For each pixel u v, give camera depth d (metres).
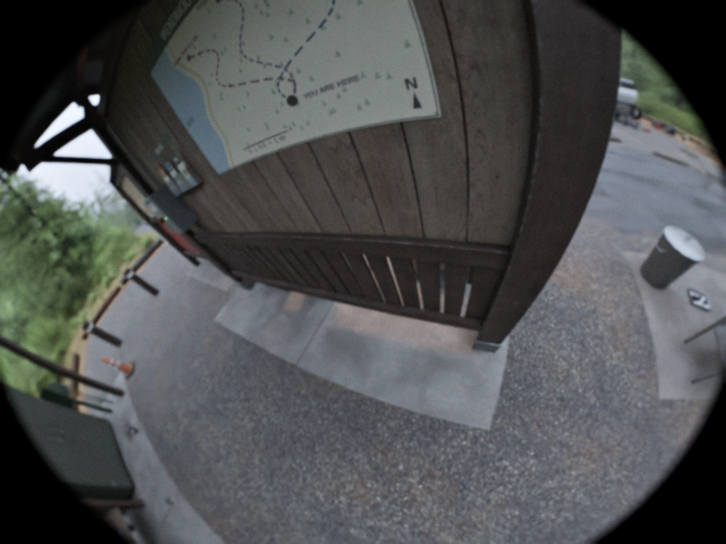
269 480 0.862
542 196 0.342
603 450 0.470
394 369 1.232
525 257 0.492
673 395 0.390
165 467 0.928
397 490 0.725
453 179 0.463
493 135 0.332
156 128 0.591
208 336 1.884
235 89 0.394
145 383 1.649
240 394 1.356
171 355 1.846
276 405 1.243
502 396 0.925
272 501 0.752
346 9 0.184
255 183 0.740
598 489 0.333
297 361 1.447
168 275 3.361
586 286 1.128
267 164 0.633
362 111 0.389
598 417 0.606
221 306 2.147
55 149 0.425
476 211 0.511
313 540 0.543
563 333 1.010
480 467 0.700
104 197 20.489
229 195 0.874
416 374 1.172
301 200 0.739
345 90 0.352
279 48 0.278
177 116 0.515
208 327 1.976
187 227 1.173
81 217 5.512
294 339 1.588
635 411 0.500
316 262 1.114
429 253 0.686
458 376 1.086
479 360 1.108
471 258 0.625
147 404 1.437
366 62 0.283
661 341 0.623
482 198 0.471
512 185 0.405
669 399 0.397
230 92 0.404
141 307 2.935
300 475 0.873
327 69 0.314
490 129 0.324
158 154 0.758
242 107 0.447
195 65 0.321
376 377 1.227
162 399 1.453
